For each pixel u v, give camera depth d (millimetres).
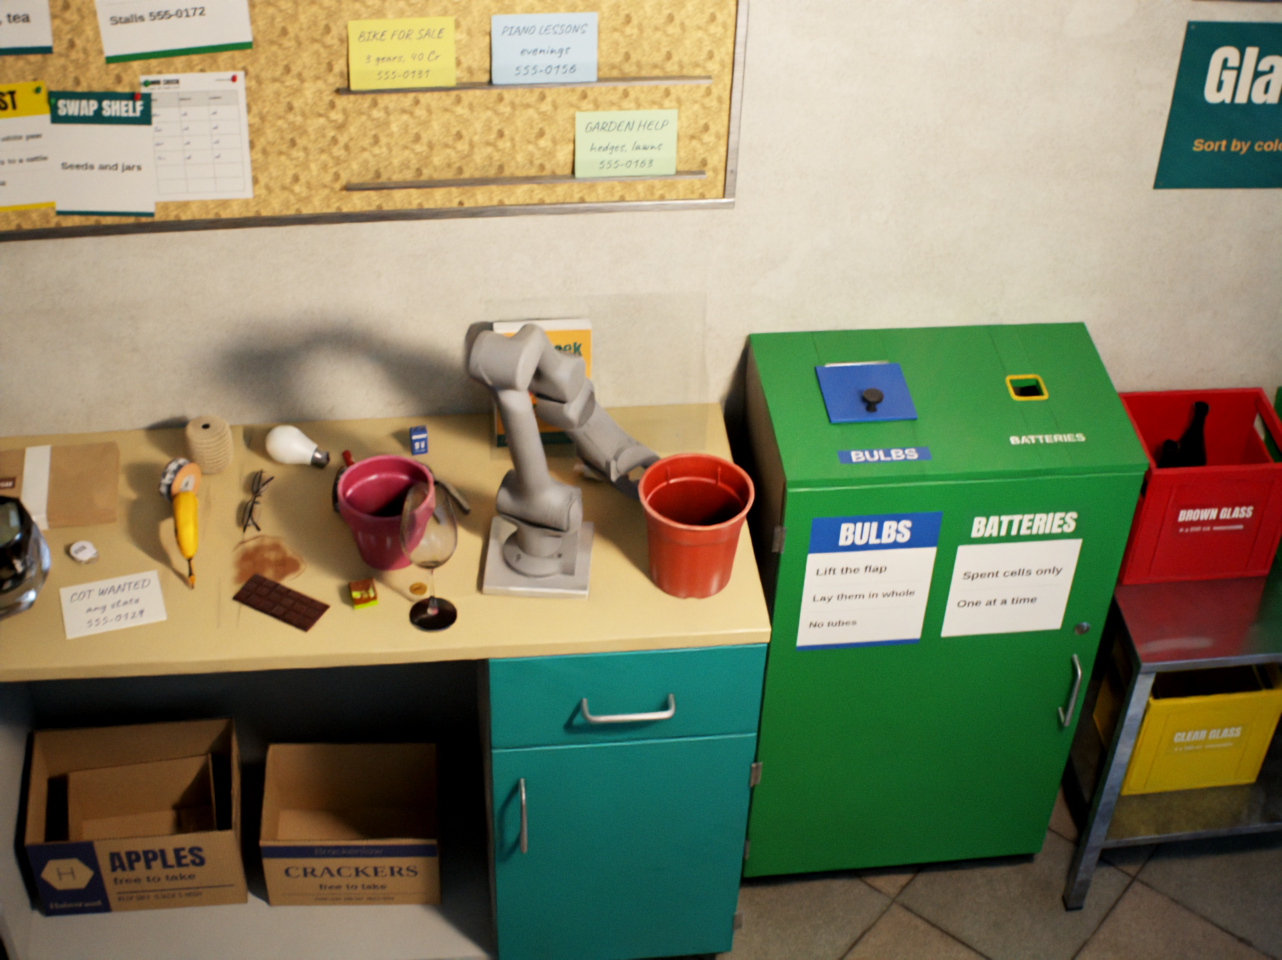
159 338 2975
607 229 2937
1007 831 3440
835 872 3557
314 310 2975
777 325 3092
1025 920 3483
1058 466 2868
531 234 2928
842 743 3225
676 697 2862
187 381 3035
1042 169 2946
